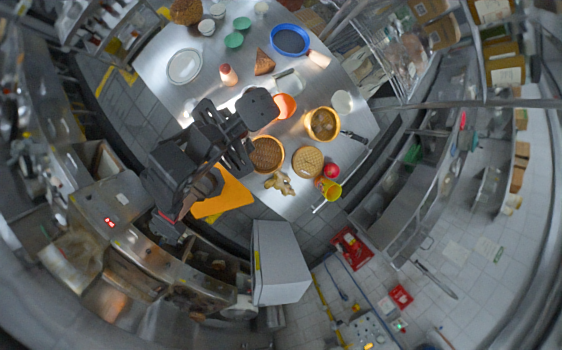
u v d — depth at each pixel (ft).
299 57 1.539
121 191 2.263
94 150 2.044
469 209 2.175
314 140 1.881
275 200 1.984
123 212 2.005
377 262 4.152
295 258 3.307
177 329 1.726
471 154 2.883
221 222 4.694
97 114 2.341
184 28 1.056
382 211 5.711
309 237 5.782
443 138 4.756
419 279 2.355
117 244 1.390
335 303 3.840
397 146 5.727
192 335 1.856
